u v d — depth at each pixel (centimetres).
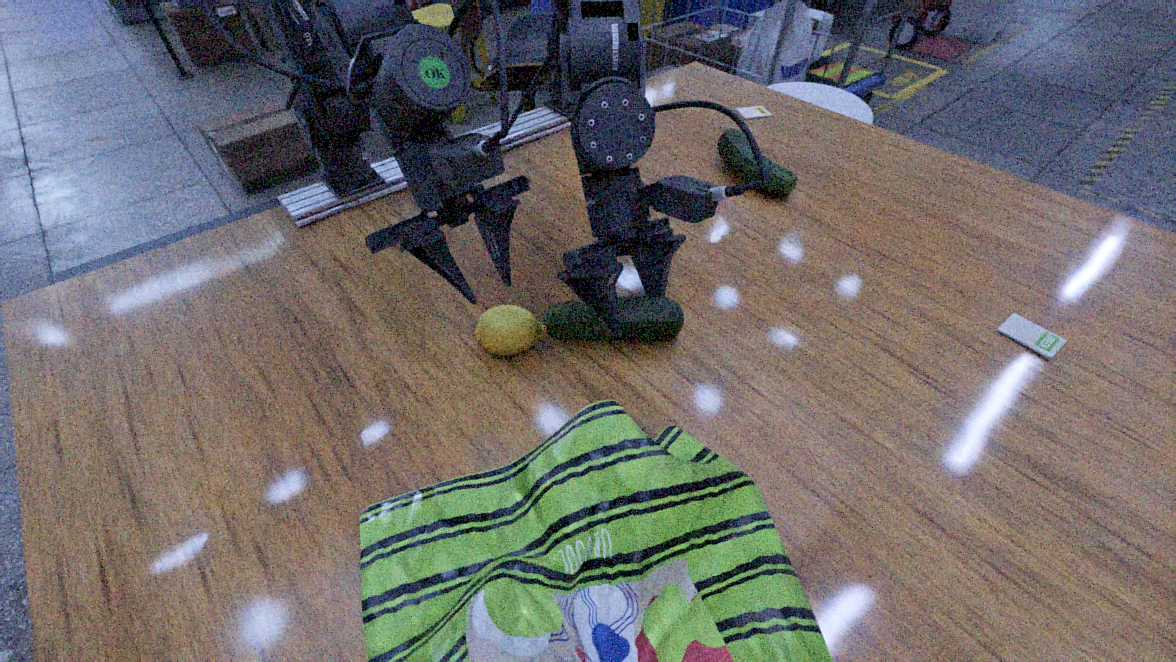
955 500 41.5
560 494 37.0
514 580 33.6
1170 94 291.5
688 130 87.9
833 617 35.5
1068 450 44.7
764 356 52.2
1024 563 38.1
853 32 368.1
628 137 39.2
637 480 36.2
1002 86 299.2
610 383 49.7
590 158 39.9
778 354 52.4
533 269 61.7
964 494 41.9
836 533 39.6
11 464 127.3
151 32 362.2
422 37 37.0
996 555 38.5
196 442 45.0
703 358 52.0
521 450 44.5
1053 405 48.1
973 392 49.1
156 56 328.6
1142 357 52.3
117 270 61.3
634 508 35.6
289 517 40.3
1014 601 36.3
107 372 50.4
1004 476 43.0
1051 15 399.4
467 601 32.8
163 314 56.1
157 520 40.1
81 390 48.9
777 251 64.4
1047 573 37.6
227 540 39.0
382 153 239.8
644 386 49.5
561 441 39.6
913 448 44.8
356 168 68.0
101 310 56.5
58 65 316.9
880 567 37.8
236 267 61.8
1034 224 68.7
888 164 79.9
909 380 50.1
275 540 39.1
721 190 41.5
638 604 33.7
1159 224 201.7
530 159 80.6
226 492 41.7
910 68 318.8
